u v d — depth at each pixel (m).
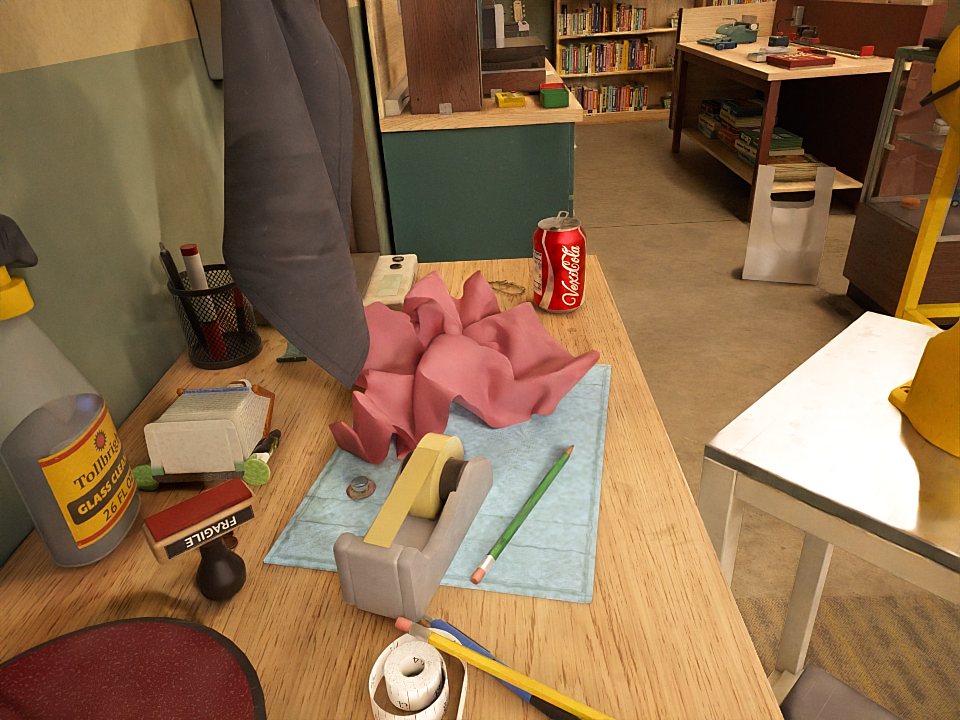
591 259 1.013
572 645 0.430
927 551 0.565
